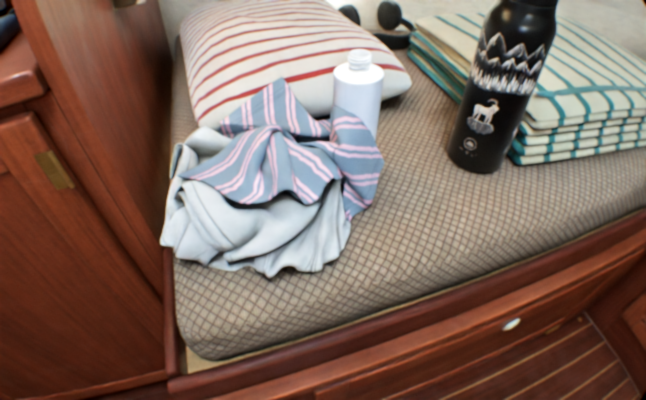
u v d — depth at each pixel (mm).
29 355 497
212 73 469
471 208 392
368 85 320
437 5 839
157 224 444
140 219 392
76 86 274
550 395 737
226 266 340
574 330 849
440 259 358
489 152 403
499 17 310
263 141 368
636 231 484
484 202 399
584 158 453
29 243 347
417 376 570
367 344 383
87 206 337
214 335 311
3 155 267
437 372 611
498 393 754
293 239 345
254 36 496
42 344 486
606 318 810
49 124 281
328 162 344
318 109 481
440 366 575
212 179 341
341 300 342
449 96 580
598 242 430
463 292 381
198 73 482
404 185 419
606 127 439
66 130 290
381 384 517
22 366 515
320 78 466
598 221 431
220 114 440
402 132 501
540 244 407
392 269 348
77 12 298
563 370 777
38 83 243
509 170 438
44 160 284
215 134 399
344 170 347
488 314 411
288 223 322
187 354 371
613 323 788
